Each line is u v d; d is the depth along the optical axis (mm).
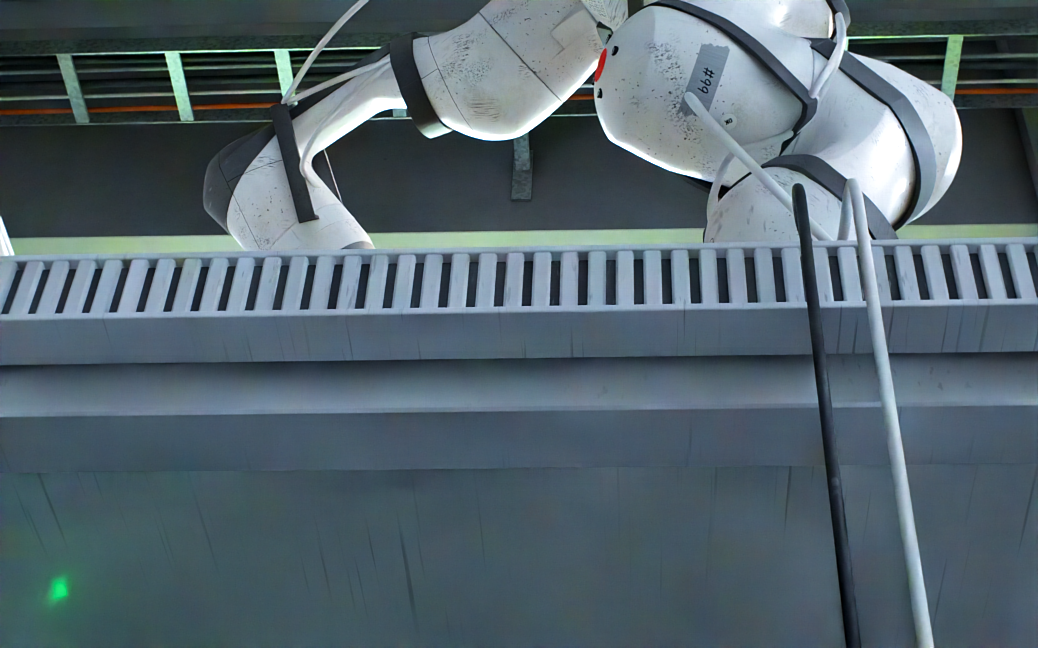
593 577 930
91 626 980
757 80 1110
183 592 954
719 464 795
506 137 1540
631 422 777
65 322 774
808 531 894
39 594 960
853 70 1132
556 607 950
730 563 916
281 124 1550
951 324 754
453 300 768
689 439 783
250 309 776
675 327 762
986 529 888
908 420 769
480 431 785
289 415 782
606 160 4067
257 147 1556
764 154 1125
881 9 4236
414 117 1528
